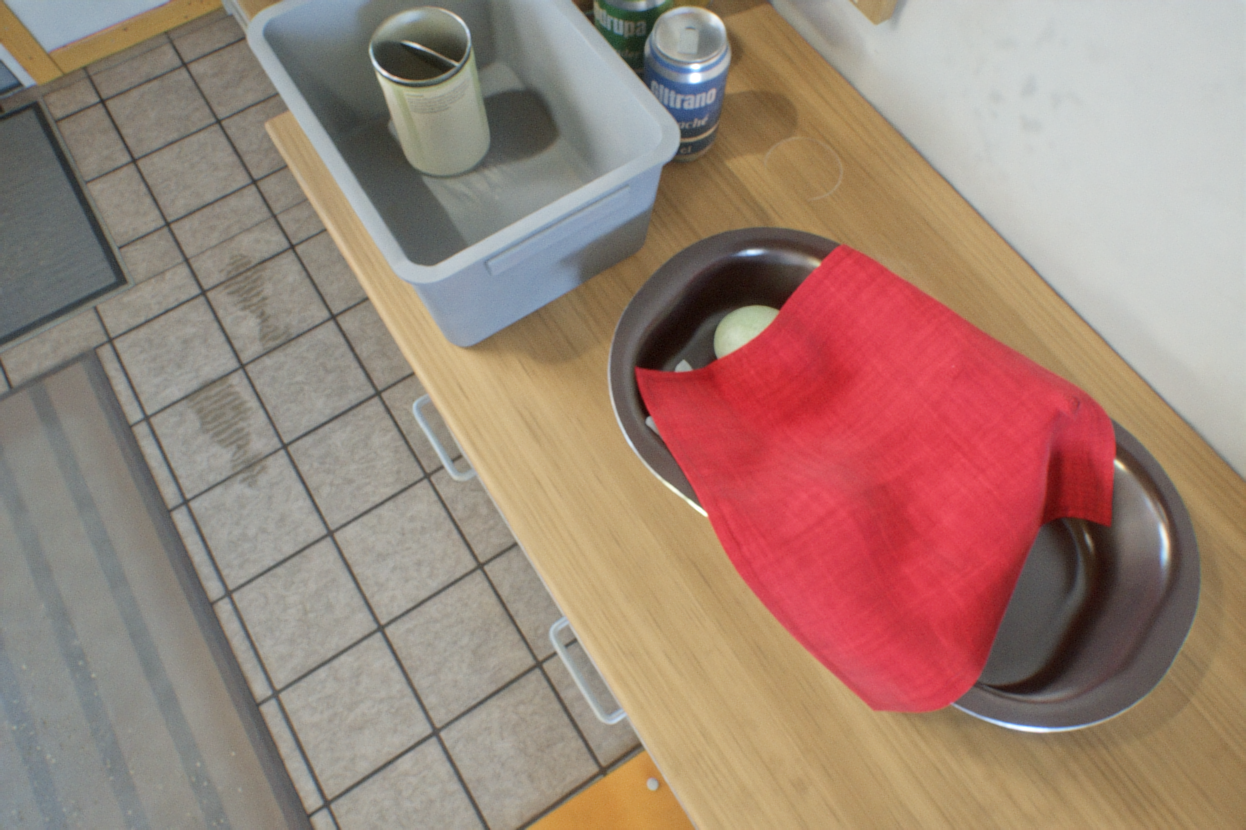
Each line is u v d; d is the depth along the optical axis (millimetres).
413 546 1487
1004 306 643
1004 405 527
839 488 523
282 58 612
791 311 578
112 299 1686
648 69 615
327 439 1566
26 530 1498
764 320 571
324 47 629
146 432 1574
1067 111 561
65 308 1673
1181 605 487
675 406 560
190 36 1958
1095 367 622
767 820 508
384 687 1395
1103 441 527
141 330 1658
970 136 647
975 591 501
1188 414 606
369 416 1584
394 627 1433
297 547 1488
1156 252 559
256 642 1425
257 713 1376
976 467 532
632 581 564
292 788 1332
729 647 547
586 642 550
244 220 1757
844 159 697
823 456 560
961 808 509
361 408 1590
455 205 676
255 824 1313
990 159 642
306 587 1460
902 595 498
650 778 1326
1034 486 519
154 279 1703
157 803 1326
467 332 604
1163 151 517
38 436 1567
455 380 622
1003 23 568
